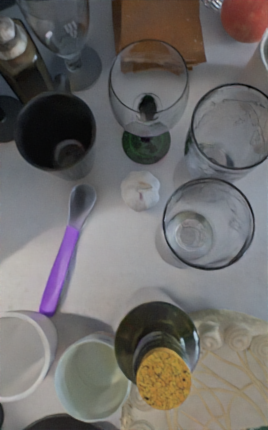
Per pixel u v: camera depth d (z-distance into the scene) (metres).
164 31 0.468
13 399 0.354
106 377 0.442
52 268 0.465
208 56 0.508
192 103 0.500
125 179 0.458
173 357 0.173
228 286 0.465
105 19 0.521
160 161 0.490
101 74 0.510
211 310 0.442
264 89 0.422
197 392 0.394
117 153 0.494
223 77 0.503
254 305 0.461
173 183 0.486
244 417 0.388
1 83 0.514
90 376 0.442
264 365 0.395
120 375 0.435
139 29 0.470
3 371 0.403
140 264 0.473
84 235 0.481
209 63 0.506
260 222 0.474
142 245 0.476
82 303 0.469
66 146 0.490
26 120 0.409
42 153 0.461
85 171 0.452
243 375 0.395
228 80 0.502
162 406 0.170
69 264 0.476
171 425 0.390
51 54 0.517
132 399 0.388
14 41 0.386
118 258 0.475
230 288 0.465
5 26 0.372
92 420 0.356
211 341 0.384
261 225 0.474
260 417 0.388
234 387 0.393
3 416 0.450
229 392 0.392
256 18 0.445
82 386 0.420
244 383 0.393
